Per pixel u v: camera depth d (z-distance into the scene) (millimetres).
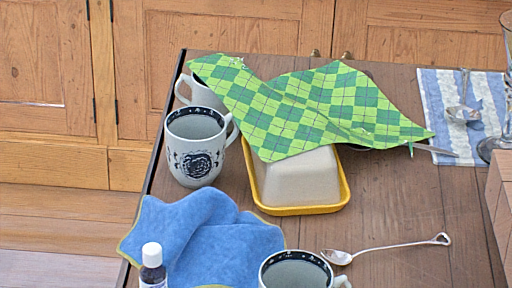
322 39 2271
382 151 1165
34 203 2474
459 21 2224
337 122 1200
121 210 2464
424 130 1194
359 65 1319
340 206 1062
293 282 930
